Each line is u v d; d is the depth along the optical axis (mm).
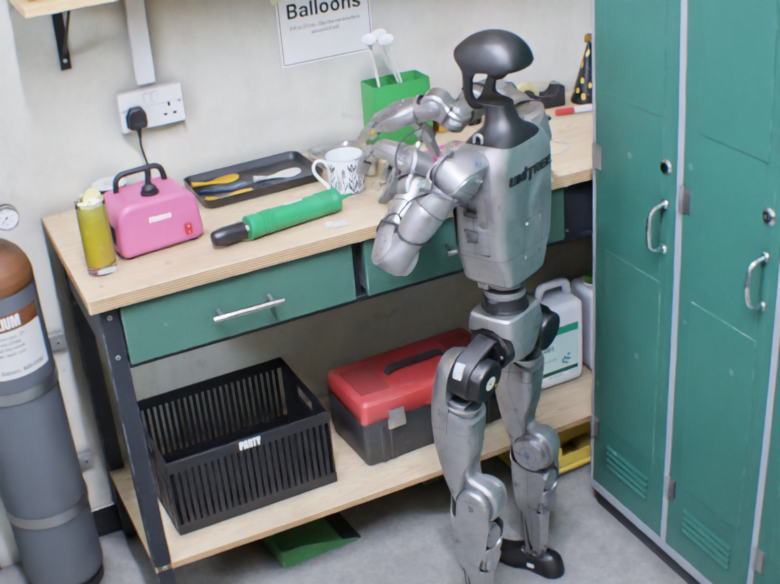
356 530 2934
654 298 2447
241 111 2707
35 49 2437
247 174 2700
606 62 2377
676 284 2362
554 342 2988
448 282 3162
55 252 2635
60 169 2566
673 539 2625
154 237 2334
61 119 2523
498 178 2089
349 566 2811
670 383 2476
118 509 2929
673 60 2176
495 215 2123
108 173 2620
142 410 2782
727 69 2038
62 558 2691
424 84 2750
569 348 3020
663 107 2242
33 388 2495
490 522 2450
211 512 2626
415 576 2760
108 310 2238
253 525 2633
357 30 2755
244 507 2663
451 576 2750
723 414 2324
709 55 2072
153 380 2877
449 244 2517
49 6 2165
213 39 2608
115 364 2289
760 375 2185
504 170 2090
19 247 2461
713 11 2028
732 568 2432
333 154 2561
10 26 2394
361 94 2770
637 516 2749
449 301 3188
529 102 2269
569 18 3006
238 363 2968
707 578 2532
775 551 2271
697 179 2208
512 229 2153
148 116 2575
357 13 2738
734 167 2097
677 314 2388
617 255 2539
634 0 2231
